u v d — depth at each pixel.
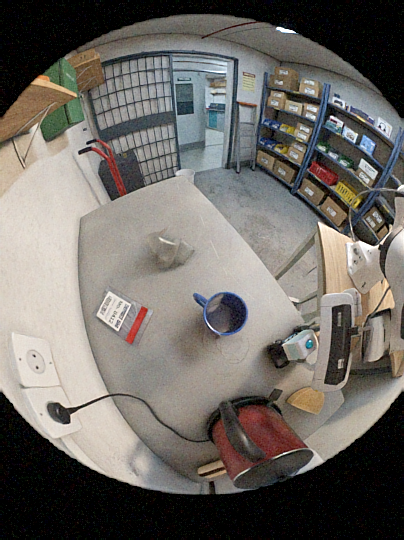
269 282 0.376
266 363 0.265
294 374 0.238
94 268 0.400
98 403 0.152
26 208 0.178
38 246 0.220
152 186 0.620
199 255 0.423
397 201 0.126
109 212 0.538
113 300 0.340
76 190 0.540
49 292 0.220
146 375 0.253
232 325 0.316
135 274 0.392
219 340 0.303
